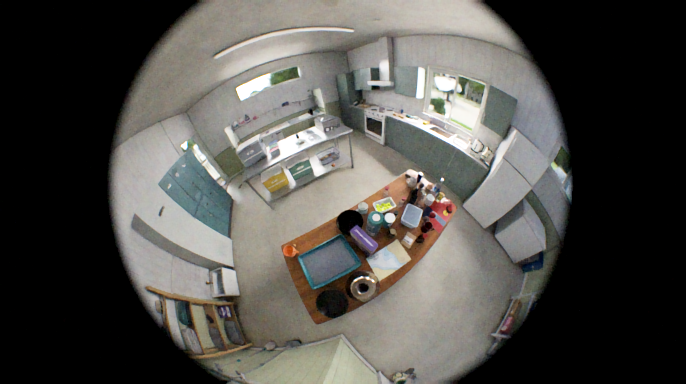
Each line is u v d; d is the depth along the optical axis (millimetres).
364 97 3267
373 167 2511
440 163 1746
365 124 3137
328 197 2141
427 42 782
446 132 1640
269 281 1188
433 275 967
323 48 1914
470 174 1225
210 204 1477
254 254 1486
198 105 1288
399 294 936
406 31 782
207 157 2166
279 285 1158
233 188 2808
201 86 814
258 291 1051
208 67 511
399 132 2322
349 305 543
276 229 1805
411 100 2032
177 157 945
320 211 1964
